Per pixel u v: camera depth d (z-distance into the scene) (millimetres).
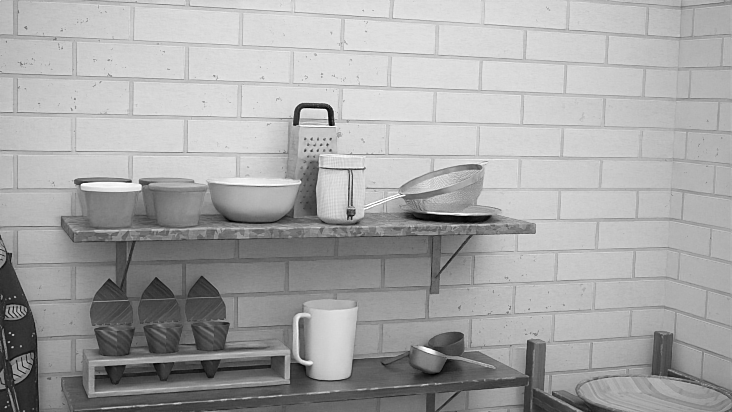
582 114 2512
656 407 2378
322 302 2250
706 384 2431
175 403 1976
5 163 2046
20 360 2042
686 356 2578
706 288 2507
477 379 2214
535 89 2458
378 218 2224
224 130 2199
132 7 2103
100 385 2039
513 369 2308
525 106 2453
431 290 2410
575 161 2519
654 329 2658
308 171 2183
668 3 2569
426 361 2211
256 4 2195
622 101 2550
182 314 2207
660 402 2420
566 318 2557
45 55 2052
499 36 2409
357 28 2282
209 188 2083
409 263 2387
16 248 2070
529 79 2450
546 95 2471
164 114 2149
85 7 2069
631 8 2532
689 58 2557
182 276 2199
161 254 2178
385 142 2334
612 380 2489
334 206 2072
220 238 1974
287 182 2174
